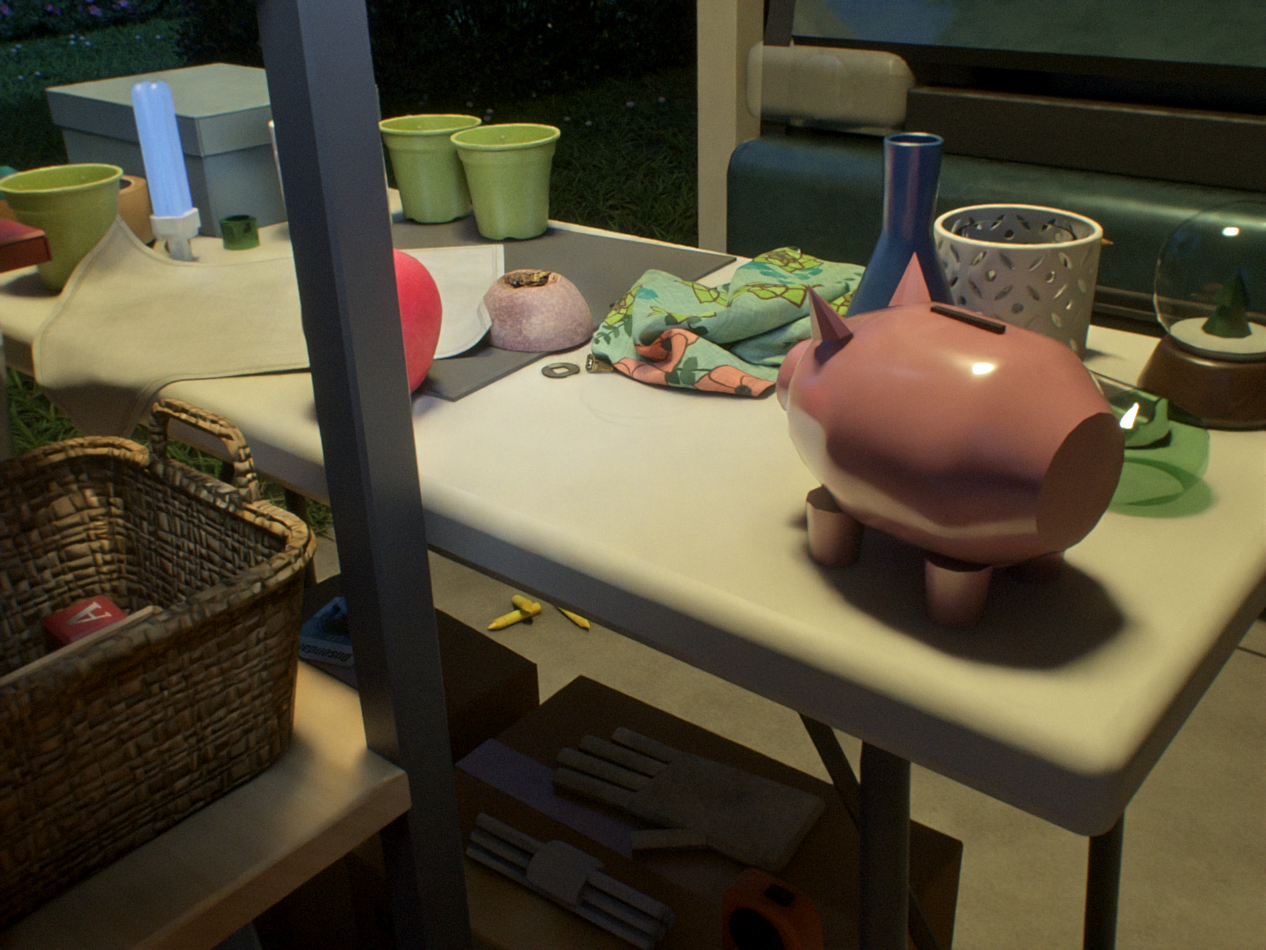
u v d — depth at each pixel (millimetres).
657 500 654
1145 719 486
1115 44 1692
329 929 1168
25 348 940
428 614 683
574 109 5639
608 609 610
